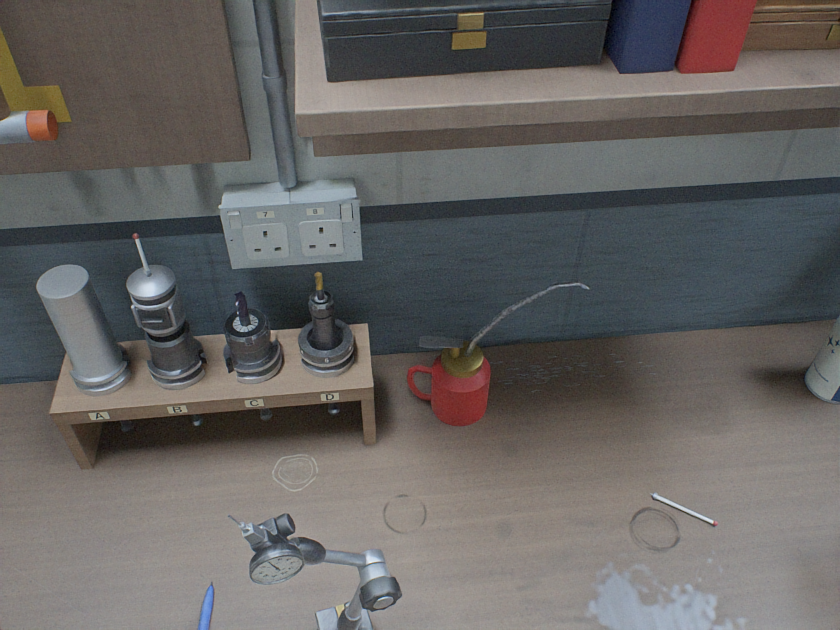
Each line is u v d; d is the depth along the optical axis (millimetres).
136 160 780
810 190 941
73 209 842
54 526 875
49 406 993
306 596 821
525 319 1050
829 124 844
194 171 825
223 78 728
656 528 879
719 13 526
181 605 813
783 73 559
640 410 995
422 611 810
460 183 875
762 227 976
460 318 1034
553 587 830
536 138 814
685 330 1104
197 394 866
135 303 790
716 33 537
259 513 888
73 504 895
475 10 522
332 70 538
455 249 945
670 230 962
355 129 531
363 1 522
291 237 848
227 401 865
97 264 900
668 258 997
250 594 822
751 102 551
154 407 859
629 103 541
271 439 960
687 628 800
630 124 815
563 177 885
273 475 924
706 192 925
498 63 552
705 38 539
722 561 852
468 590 827
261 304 975
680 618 806
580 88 542
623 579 836
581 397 1009
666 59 552
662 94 539
